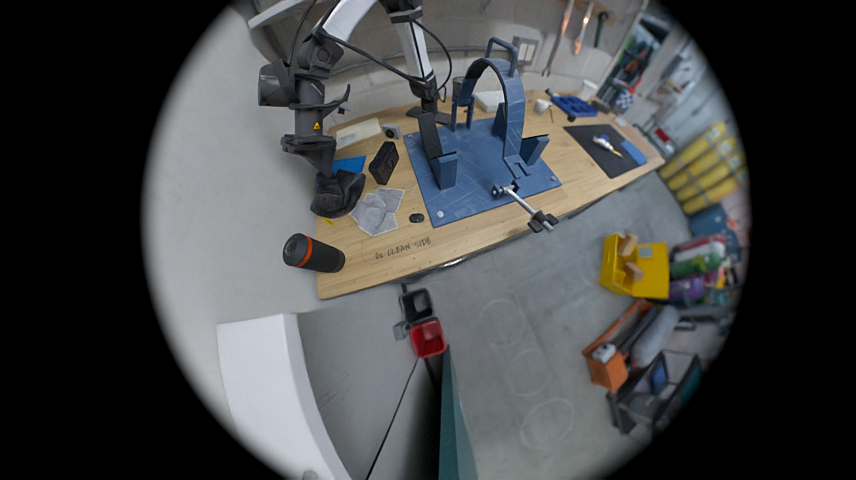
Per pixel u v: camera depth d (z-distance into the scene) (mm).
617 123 602
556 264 1167
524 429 624
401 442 253
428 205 360
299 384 78
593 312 971
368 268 310
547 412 667
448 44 430
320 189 320
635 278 848
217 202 127
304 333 219
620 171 430
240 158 174
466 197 368
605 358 655
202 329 62
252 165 202
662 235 1216
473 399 768
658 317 632
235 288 128
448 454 181
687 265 720
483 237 337
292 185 318
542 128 520
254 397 57
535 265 1172
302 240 211
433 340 910
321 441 55
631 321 881
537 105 551
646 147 529
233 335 81
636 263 977
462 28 385
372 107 561
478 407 738
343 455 113
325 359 234
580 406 642
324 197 329
